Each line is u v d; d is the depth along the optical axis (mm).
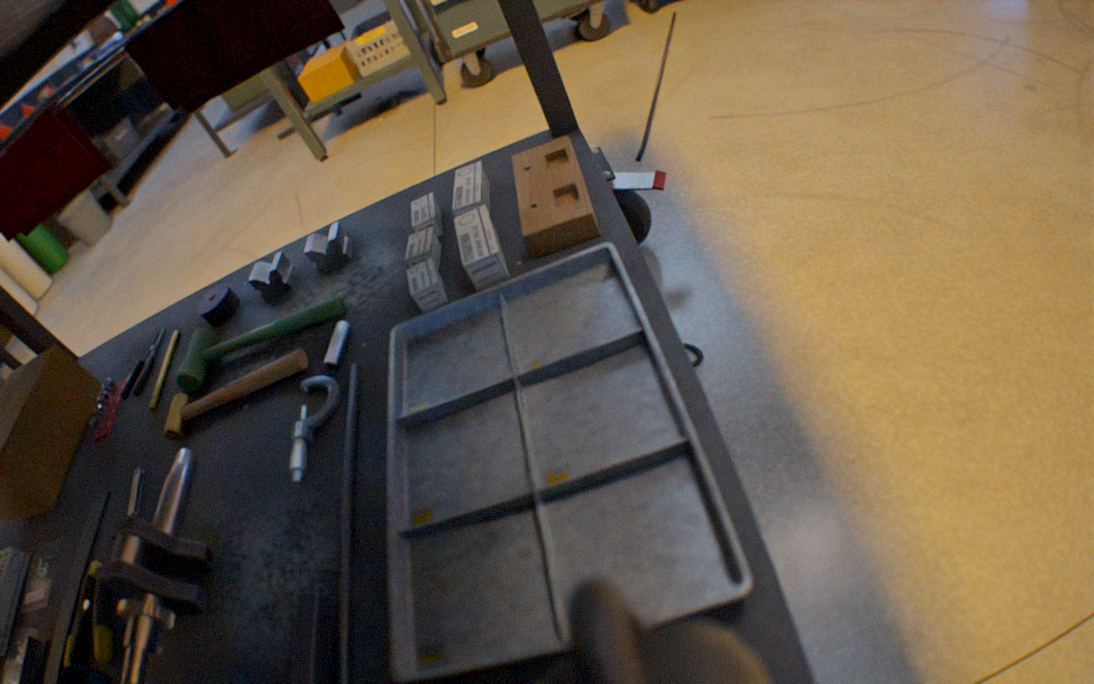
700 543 430
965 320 747
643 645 218
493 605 458
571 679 214
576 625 180
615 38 1903
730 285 977
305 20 813
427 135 1890
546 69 855
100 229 3007
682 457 486
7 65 665
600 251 671
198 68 831
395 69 1993
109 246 2796
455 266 799
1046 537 514
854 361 788
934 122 1047
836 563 622
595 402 559
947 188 921
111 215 3308
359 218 1019
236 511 644
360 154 2015
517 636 433
